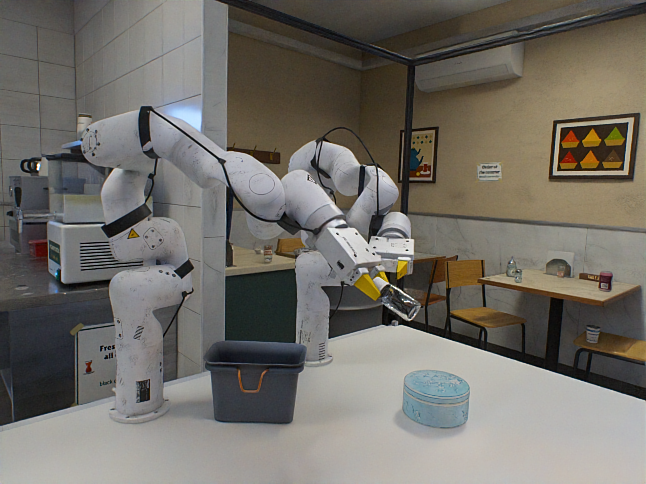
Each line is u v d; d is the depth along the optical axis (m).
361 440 0.879
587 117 2.959
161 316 1.747
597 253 2.973
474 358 1.345
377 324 2.891
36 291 1.509
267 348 1.010
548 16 3.055
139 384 0.921
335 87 4.275
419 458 0.826
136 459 0.794
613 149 2.862
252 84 3.664
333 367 1.240
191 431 0.891
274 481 0.747
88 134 0.846
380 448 0.854
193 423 0.922
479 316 3.045
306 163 1.189
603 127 2.898
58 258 1.596
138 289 0.896
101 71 2.402
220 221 1.652
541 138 3.208
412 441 0.882
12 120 2.615
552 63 3.130
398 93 4.151
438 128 3.837
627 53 2.796
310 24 1.244
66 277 1.559
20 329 1.436
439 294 3.915
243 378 0.908
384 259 0.851
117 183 0.926
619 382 2.904
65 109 2.789
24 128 2.657
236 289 1.925
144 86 1.951
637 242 2.802
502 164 3.434
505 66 3.191
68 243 1.552
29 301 1.442
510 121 3.372
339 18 3.786
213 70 1.574
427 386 0.962
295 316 2.164
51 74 2.721
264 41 3.687
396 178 4.214
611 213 2.901
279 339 2.112
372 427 0.929
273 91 3.808
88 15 2.535
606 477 0.788
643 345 2.546
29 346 1.457
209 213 1.618
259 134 3.757
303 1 3.470
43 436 0.856
